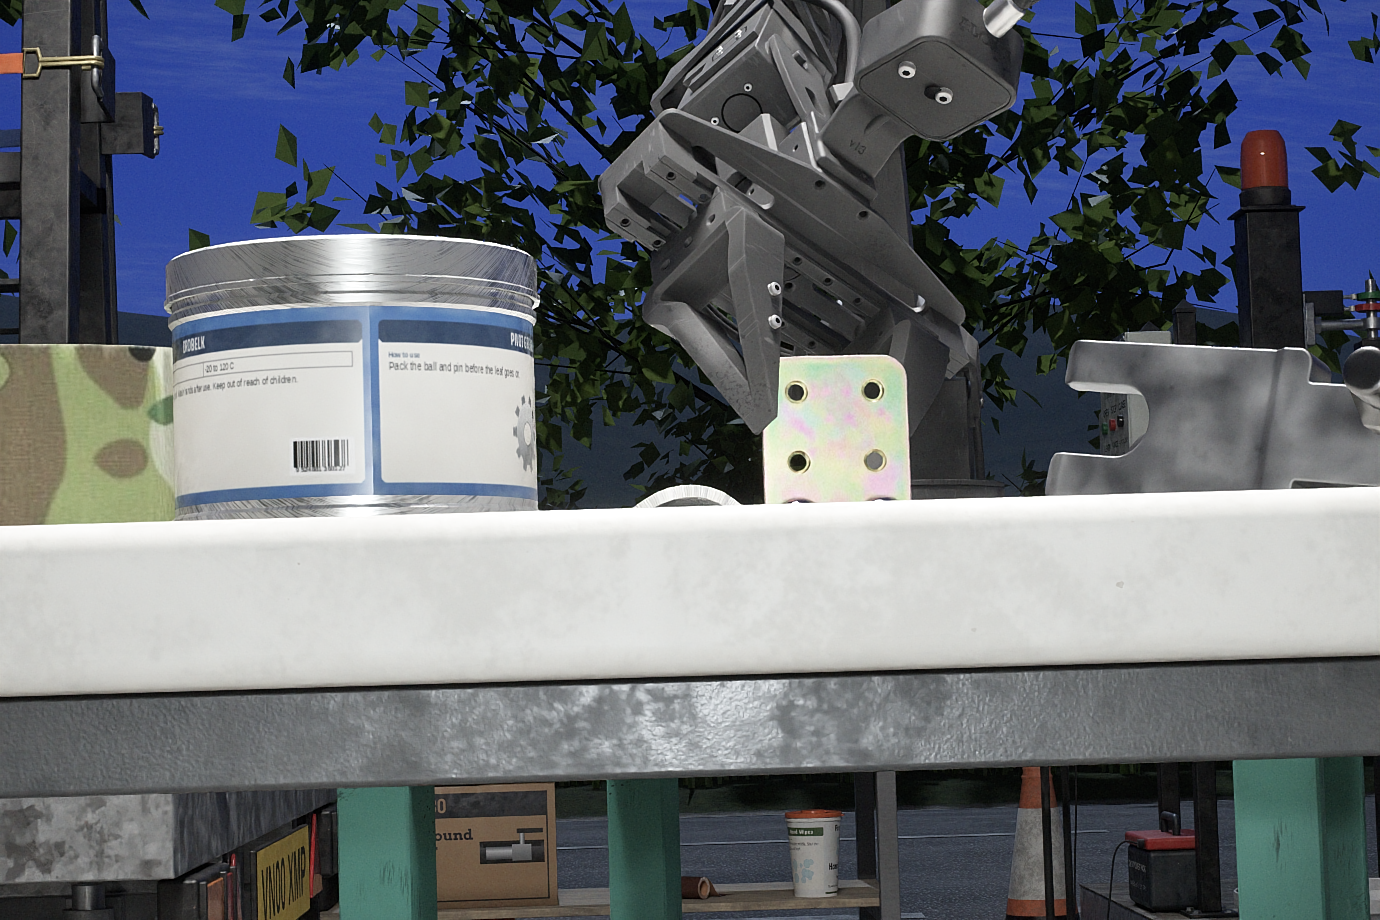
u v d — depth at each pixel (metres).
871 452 0.928
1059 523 0.644
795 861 5.748
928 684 0.675
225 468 0.693
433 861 1.385
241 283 0.690
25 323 3.194
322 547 0.639
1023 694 0.676
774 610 0.641
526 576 0.640
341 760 0.671
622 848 1.782
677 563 0.641
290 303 0.686
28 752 0.669
